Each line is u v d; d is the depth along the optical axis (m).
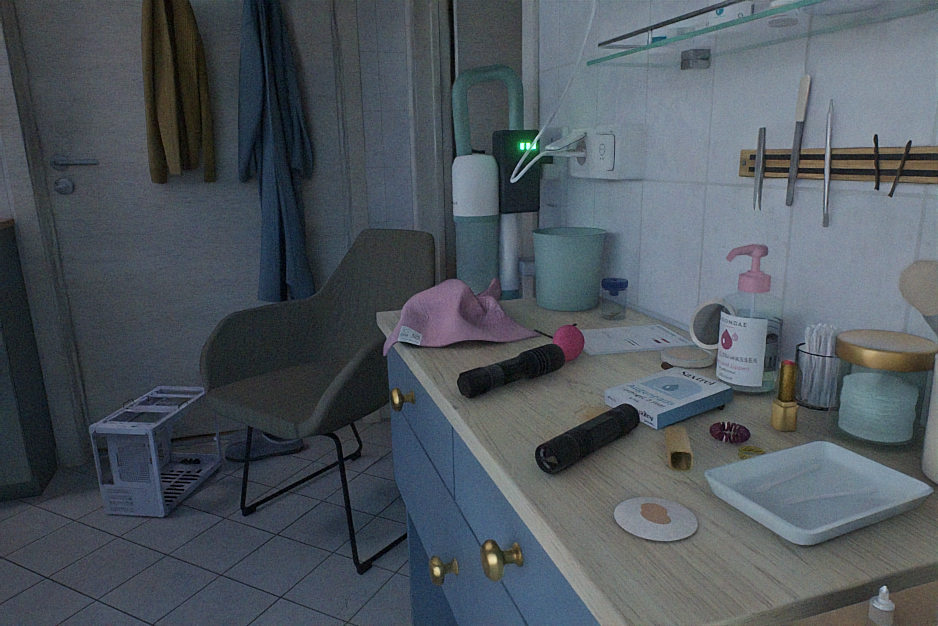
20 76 2.067
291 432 1.538
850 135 0.651
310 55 2.349
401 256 1.994
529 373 0.730
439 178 2.376
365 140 2.388
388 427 2.590
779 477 0.507
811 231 0.709
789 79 0.717
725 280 0.848
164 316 2.397
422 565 1.196
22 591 1.654
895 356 0.532
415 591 1.204
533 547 0.521
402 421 1.020
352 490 2.110
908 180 0.588
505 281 1.283
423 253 1.903
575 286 1.045
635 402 0.629
